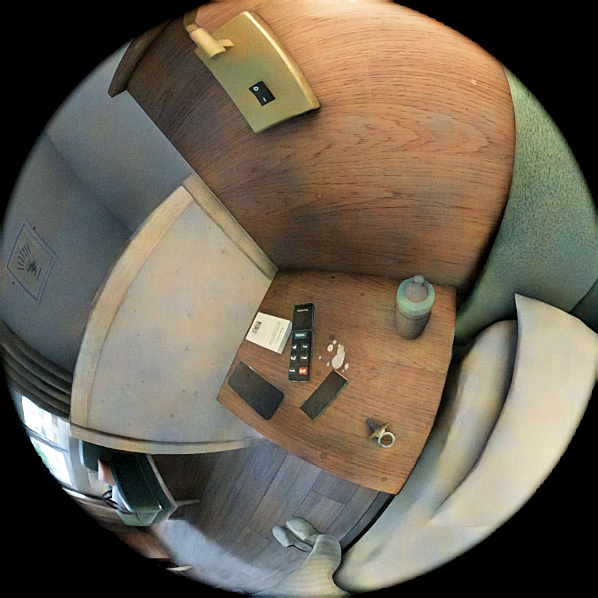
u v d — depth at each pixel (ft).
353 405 0.945
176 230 1.022
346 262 1.331
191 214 1.086
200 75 0.334
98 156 0.945
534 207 0.244
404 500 0.601
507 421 0.328
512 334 0.640
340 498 1.603
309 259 1.494
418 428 0.714
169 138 0.714
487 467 0.251
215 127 0.635
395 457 0.675
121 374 0.764
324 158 0.681
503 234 0.456
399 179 0.624
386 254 1.076
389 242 0.978
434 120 0.330
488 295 0.756
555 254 0.254
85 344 0.553
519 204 0.298
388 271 1.212
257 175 0.893
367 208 0.842
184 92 0.415
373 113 0.418
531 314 0.434
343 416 0.932
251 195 1.058
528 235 0.342
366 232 0.992
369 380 0.984
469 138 0.303
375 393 0.929
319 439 0.904
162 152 0.943
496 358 0.652
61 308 1.769
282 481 2.047
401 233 0.880
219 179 0.997
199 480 2.377
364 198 0.796
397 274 1.195
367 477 0.665
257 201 1.093
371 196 0.768
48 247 1.237
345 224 1.006
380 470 0.663
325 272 1.535
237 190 1.051
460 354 1.054
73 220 1.759
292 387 1.155
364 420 0.871
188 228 1.092
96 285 2.632
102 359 0.657
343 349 1.152
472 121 0.239
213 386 1.428
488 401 0.566
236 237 1.409
